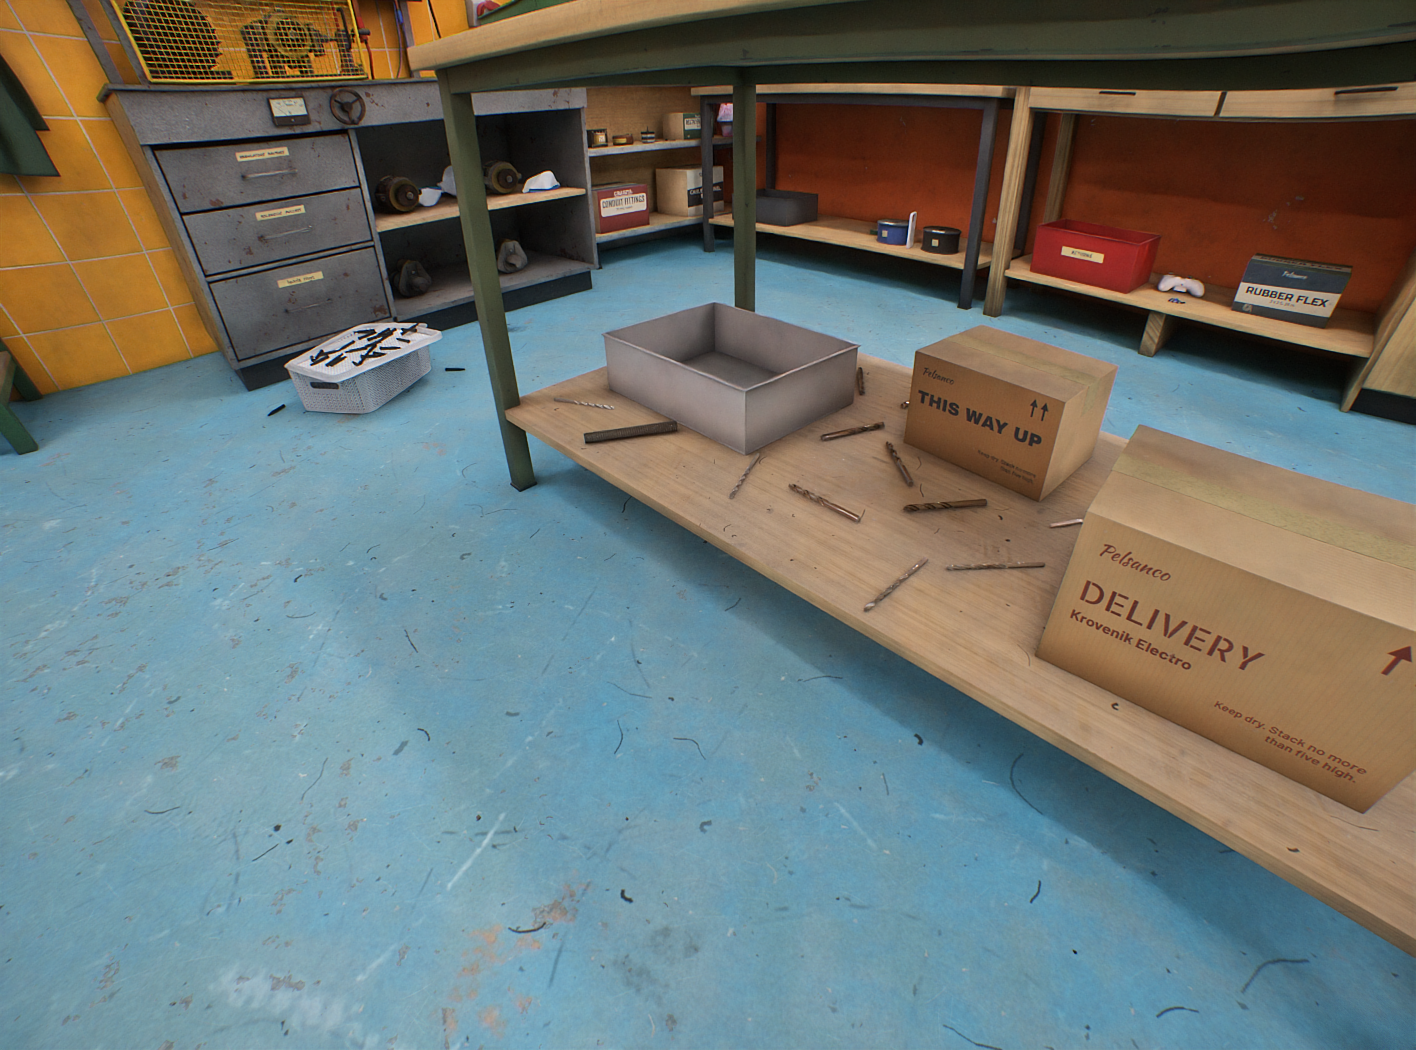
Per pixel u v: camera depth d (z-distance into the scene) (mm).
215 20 1909
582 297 2618
